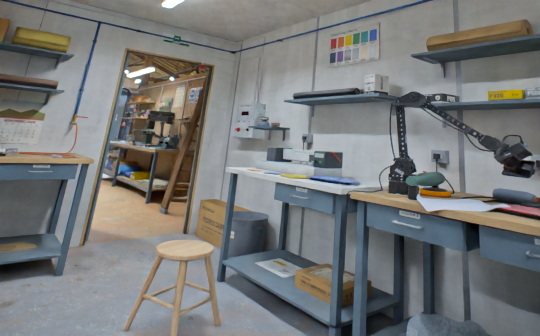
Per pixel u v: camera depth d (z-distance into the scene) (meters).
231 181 2.569
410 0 2.507
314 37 3.187
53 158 2.398
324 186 1.869
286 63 3.396
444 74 2.165
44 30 3.019
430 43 2.080
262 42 3.806
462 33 1.959
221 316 1.926
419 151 2.167
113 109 3.263
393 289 1.989
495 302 1.681
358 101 2.533
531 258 1.112
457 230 1.294
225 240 2.449
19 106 2.823
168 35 3.706
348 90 2.386
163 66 13.428
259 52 3.799
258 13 3.229
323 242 2.527
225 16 3.362
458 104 1.817
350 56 2.789
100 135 3.155
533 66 1.821
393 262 2.105
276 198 2.140
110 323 1.784
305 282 2.010
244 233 2.713
